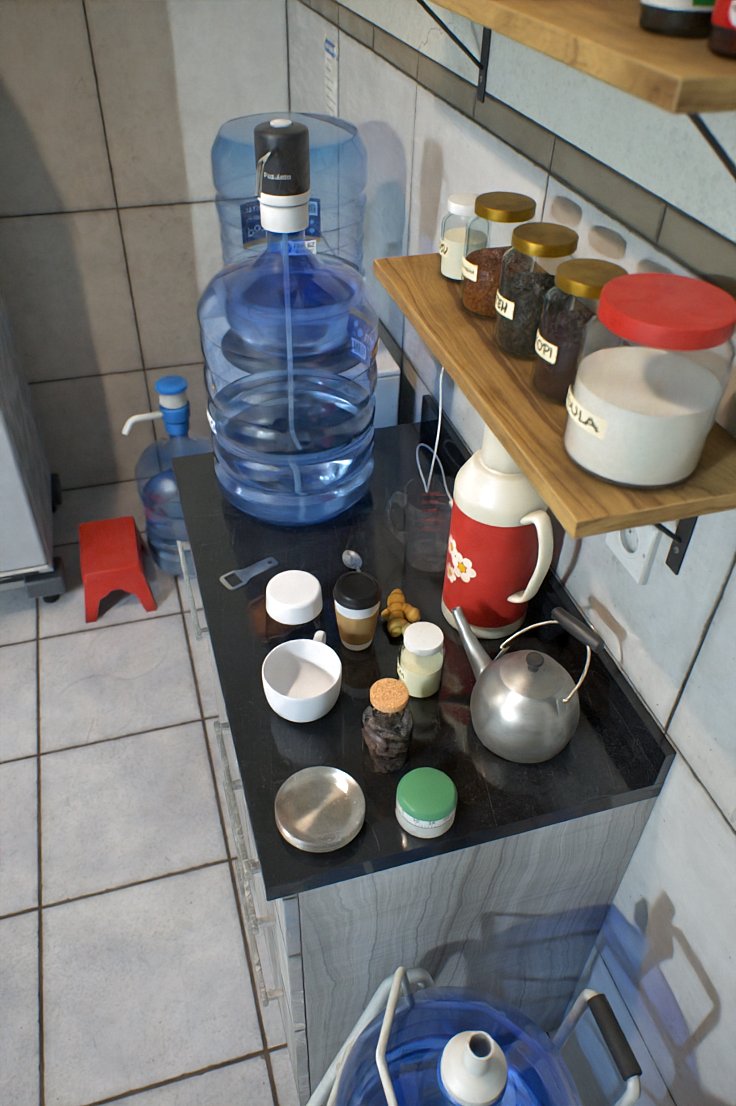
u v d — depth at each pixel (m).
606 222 0.959
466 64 1.232
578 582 1.174
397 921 1.076
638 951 1.191
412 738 1.087
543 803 1.018
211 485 1.491
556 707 1.021
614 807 1.048
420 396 1.686
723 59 0.534
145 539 2.693
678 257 0.848
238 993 1.656
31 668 2.277
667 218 0.854
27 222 2.317
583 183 0.991
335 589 1.145
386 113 1.595
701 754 0.959
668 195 0.846
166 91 2.213
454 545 1.154
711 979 1.020
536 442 0.797
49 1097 1.516
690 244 0.827
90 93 2.167
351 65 1.748
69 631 2.383
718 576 0.874
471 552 1.129
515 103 1.113
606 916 1.272
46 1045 1.580
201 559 1.342
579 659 1.176
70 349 2.576
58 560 2.441
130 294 2.522
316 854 0.962
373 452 1.579
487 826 0.993
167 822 1.935
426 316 0.997
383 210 1.709
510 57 1.105
